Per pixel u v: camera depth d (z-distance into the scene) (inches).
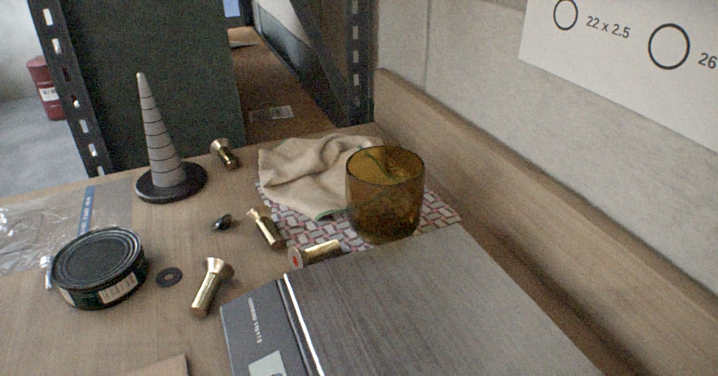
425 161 21.54
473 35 17.47
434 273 13.46
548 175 15.19
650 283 10.71
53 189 21.14
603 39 11.67
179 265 16.30
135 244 15.61
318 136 25.45
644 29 10.39
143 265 15.41
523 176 14.84
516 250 16.10
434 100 21.57
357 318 12.05
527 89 15.25
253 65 48.05
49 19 127.55
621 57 11.26
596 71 12.17
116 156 25.31
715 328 9.04
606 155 12.61
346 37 25.20
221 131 27.09
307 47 42.88
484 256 14.06
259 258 16.55
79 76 20.78
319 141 22.19
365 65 26.59
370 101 30.13
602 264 12.22
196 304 13.84
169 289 15.23
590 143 13.10
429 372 10.53
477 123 18.58
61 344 13.06
